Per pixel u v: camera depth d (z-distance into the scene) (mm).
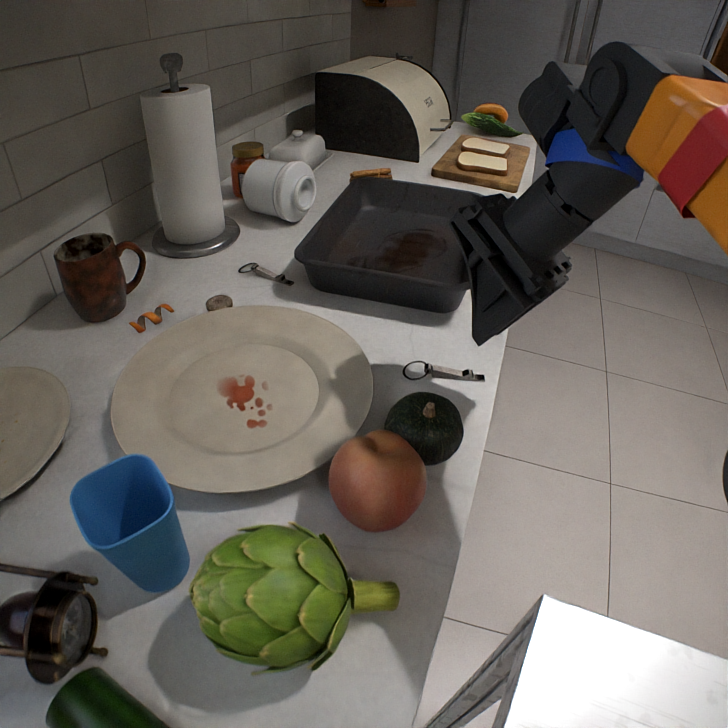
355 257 724
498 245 385
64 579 287
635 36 1988
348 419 458
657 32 1943
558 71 333
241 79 906
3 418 450
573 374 1928
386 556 376
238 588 258
